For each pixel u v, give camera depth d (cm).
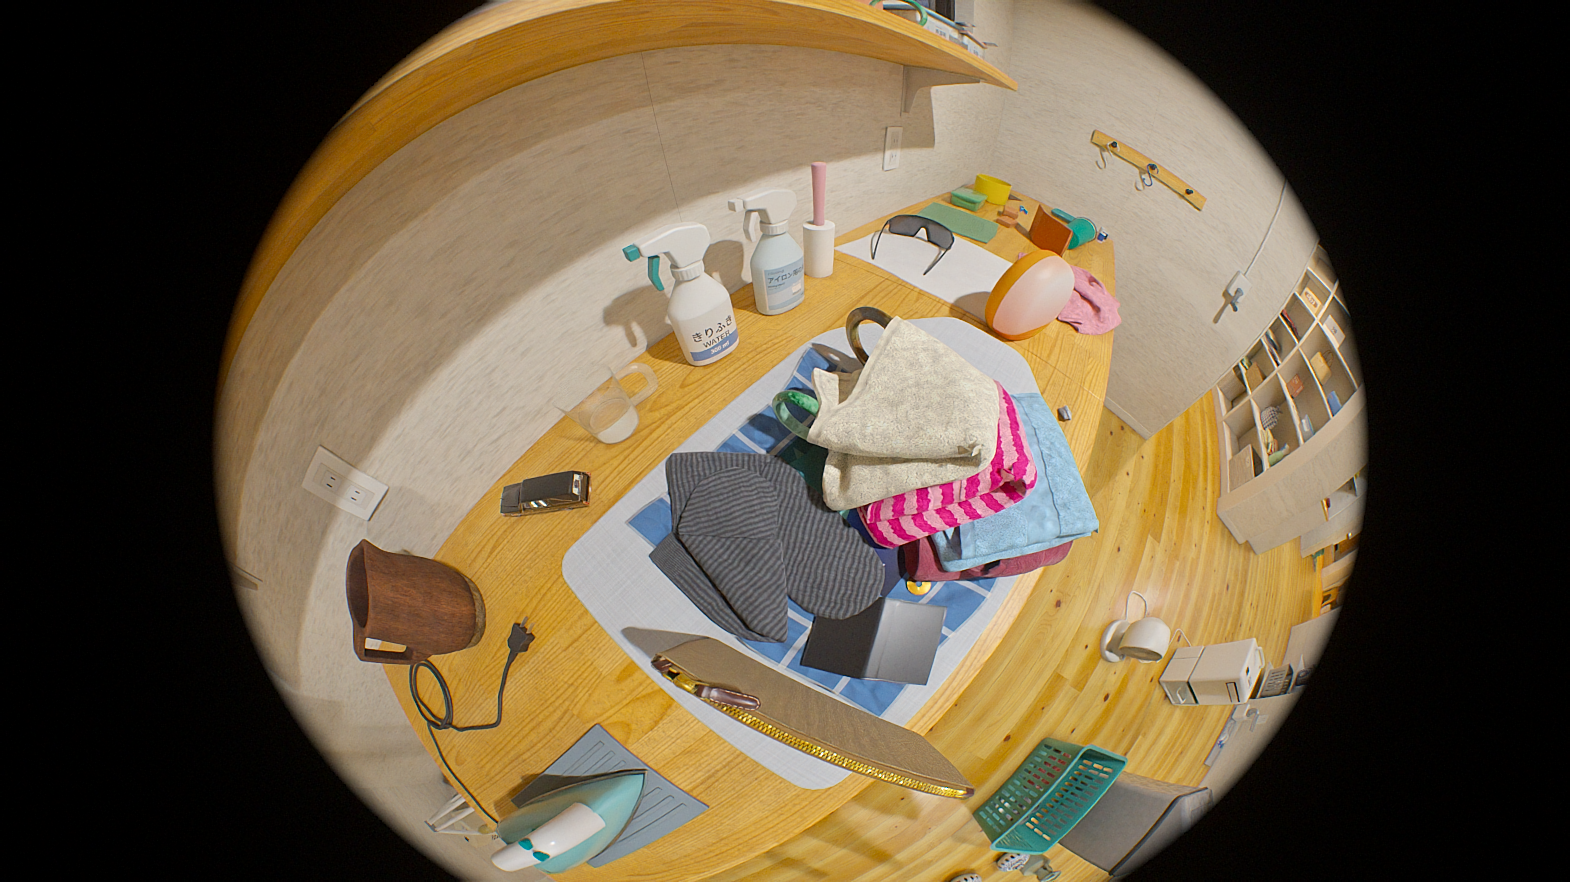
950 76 29.8
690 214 37.1
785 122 33.4
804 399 29.4
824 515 31.2
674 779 21.2
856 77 30.9
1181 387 94.1
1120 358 115.6
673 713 25.3
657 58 15.2
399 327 17.5
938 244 60.9
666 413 42.1
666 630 26.9
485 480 36.9
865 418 26.8
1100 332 47.7
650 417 42.0
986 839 45.9
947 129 57.3
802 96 30.4
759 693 17.1
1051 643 90.3
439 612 21.3
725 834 17.2
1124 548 103.4
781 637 24.8
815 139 39.3
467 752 17.7
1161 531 103.5
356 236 7.6
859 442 26.3
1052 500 24.4
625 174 26.5
